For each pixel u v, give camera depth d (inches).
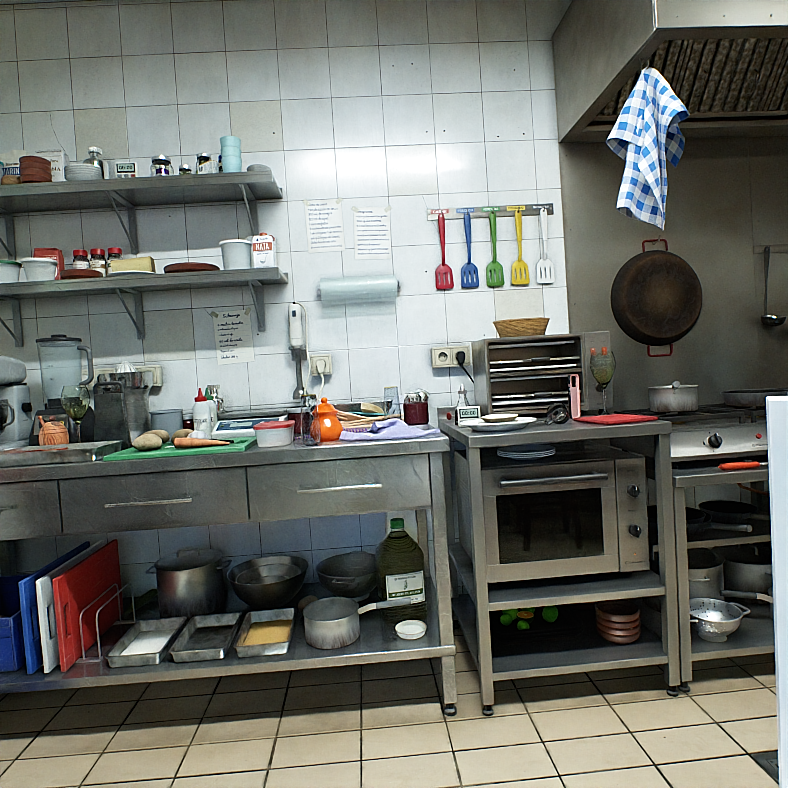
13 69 82.71
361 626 70.12
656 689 66.46
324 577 76.53
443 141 86.44
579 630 69.96
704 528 73.74
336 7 84.96
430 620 70.55
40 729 66.15
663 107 60.27
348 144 85.69
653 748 56.33
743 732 57.65
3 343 83.86
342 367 86.68
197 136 84.45
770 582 76.28
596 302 88.33
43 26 82.75
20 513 60.11
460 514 80.27
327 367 84.73
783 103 84.76
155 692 73.01
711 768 52.94
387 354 86.98
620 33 65.48
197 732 63.95
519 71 86.74
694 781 51.46
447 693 63.91
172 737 63.28
